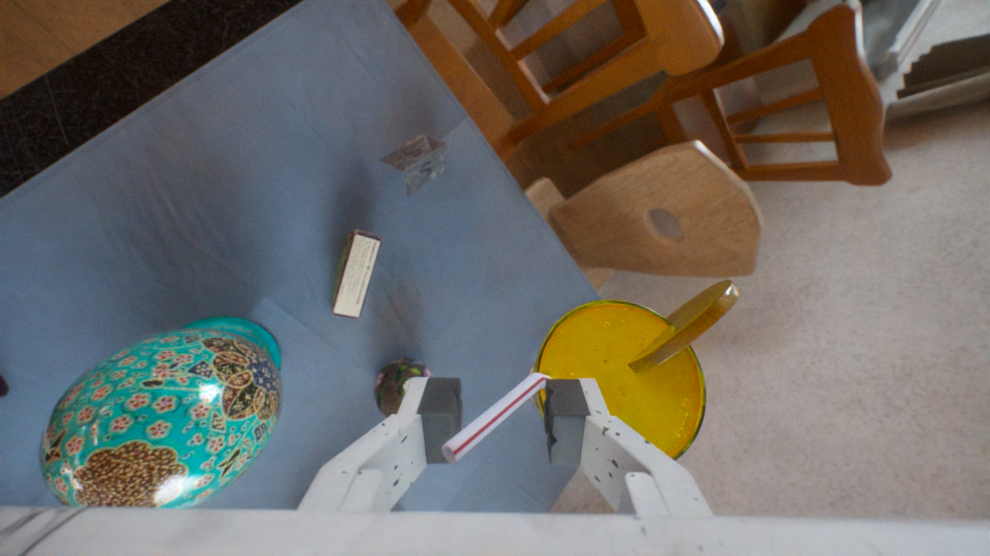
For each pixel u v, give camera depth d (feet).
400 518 0.178
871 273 2.585
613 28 4.781
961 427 1.785
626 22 3.200
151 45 0.993
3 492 0.959
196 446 0.672
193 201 1.074
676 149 1.846
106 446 0.606
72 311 0.980
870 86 2.204
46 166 0.928
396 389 1.165
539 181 2.786
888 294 2.418
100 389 0.648
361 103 1.258
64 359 0.984
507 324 1.660
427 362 1.493
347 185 1.268
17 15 2.394
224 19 1.059
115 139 0.980
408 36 1.305
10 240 0.912
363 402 1.387
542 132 4.449
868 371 2.186
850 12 2.032
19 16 2.398
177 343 0.762
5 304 0.921
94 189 0.972
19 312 0.934
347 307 1.094
